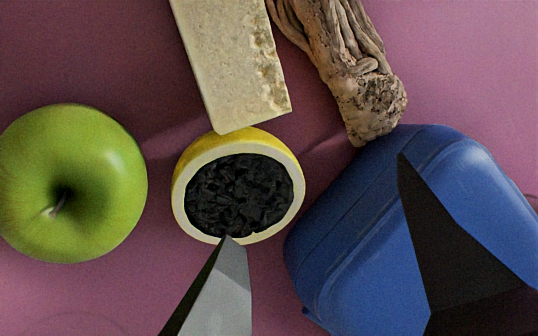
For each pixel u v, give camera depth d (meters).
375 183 0.267
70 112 0.204
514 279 0.075
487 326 0.062
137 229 0.279
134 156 0.215
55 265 0.270
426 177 0.248
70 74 0.242
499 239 0.274
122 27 0.243
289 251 0.295
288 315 0.334
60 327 0.282
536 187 0.377
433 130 0.265
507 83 0.335
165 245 0.288
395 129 0.294
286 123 0.289
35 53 0.234
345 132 0.304
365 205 0.263
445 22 0.304
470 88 0.326
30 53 0.233
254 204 0.256
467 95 0.327
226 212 0.255
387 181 0.262
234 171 0.240
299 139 0.295
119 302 0.290
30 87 0.238
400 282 0.259
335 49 0.254
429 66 0.310
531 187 0.375
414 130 0.274
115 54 0.246
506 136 0.350
